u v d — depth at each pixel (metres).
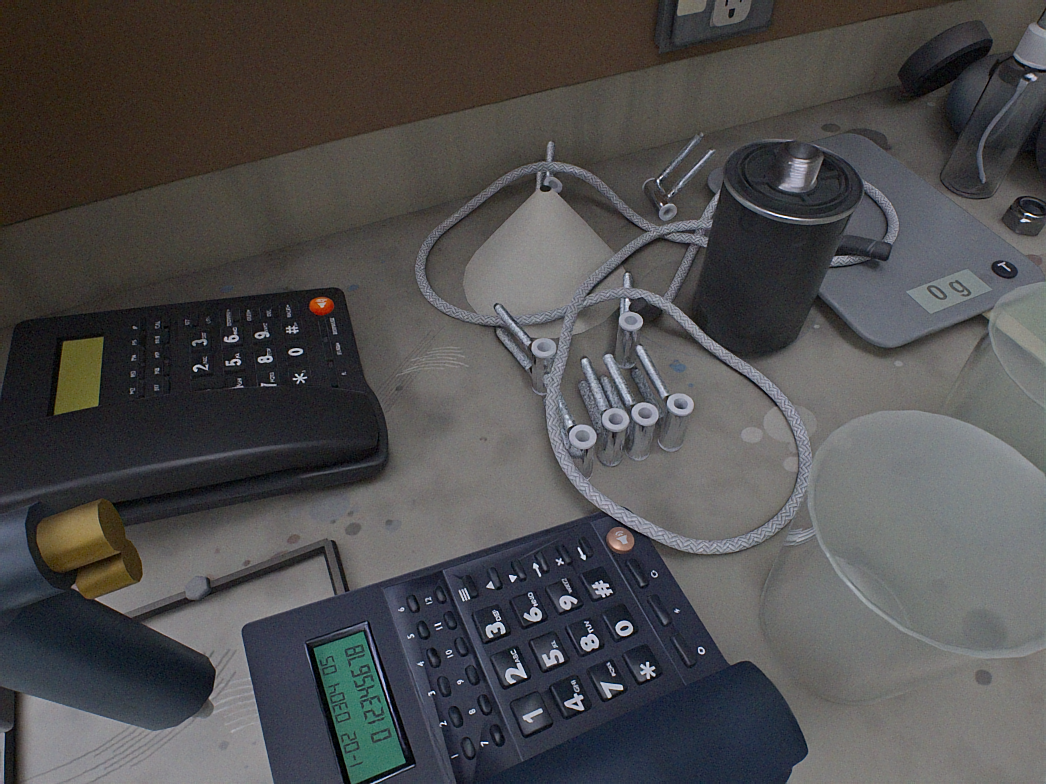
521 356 0.448
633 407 0.381
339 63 0.444
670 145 0.615
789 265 0.381
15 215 0.428
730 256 0.397
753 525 0.377
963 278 0.474
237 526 0.381
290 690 0.269
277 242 0.526
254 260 0.524
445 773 0.260
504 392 0.439
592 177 0.532
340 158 0.496
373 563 0.366
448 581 0.316
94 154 0.422
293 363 0.414
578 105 0.546
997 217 0.546
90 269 0.479
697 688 0.280
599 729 0.259
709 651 0.317
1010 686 0.320
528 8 0.468
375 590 0.306
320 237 0.540
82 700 0.218
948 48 0.585
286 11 0.407
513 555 0.333
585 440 0.379
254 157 0.467
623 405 0.431
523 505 0.387
